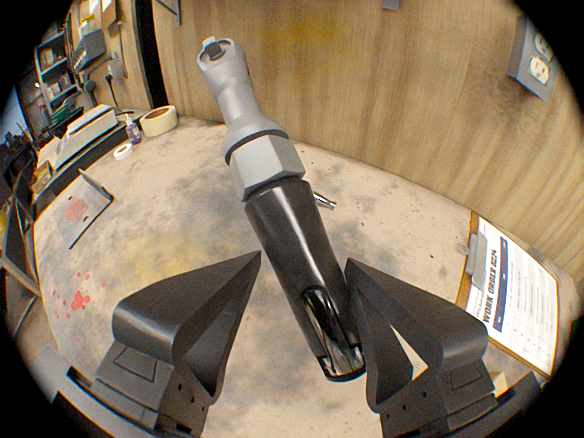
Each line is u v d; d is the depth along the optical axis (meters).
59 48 0.736
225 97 0.114
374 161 0.368
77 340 0.136
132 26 0.368
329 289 0.092
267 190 0.096
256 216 0.099
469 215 0.294
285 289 0.099
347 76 0.286
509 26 0.081
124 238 0.250
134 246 0.243
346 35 0.237
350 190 0.323
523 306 0.163
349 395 0.141
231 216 0.284
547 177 0.163
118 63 0.523
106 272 0.210
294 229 0.094
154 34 0.609
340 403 0.136
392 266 0.234
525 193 0.211
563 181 0.137
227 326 0.073
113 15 0.309
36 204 1.541
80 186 0.330
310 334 0.092
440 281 0.216
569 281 0.156
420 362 0.155
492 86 0.164
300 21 0.248
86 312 0.166
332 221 0.281
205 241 0.255
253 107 0.112
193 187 0.324
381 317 0.080
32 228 1.081
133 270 0.218
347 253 0.248
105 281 0.201
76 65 0.555
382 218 0.286
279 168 0.097
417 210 0.298
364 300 0.087
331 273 0.095
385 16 0.186
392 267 0.234
